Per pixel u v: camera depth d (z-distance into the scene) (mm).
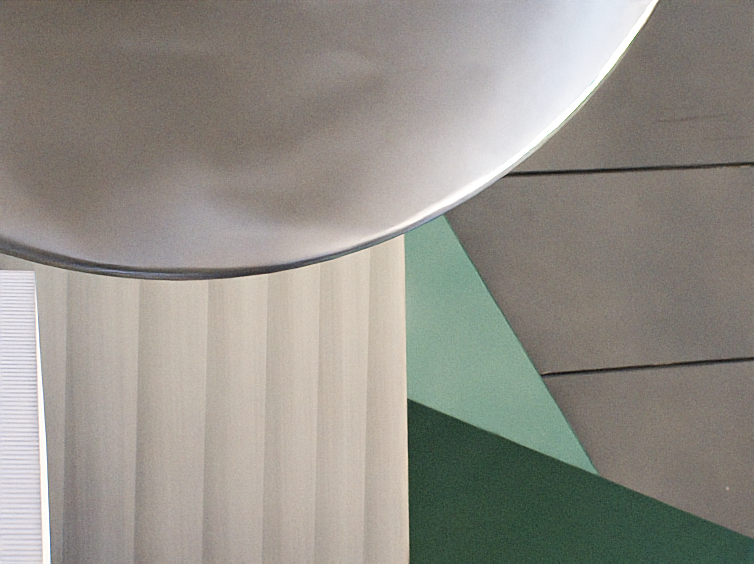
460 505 712
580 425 1356
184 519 355
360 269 363
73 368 345
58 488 347
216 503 357
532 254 1330
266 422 359
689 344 1380
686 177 1366
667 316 1371
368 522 368
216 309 354
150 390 351
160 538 354
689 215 1369
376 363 366
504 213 1319
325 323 361
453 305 1298
